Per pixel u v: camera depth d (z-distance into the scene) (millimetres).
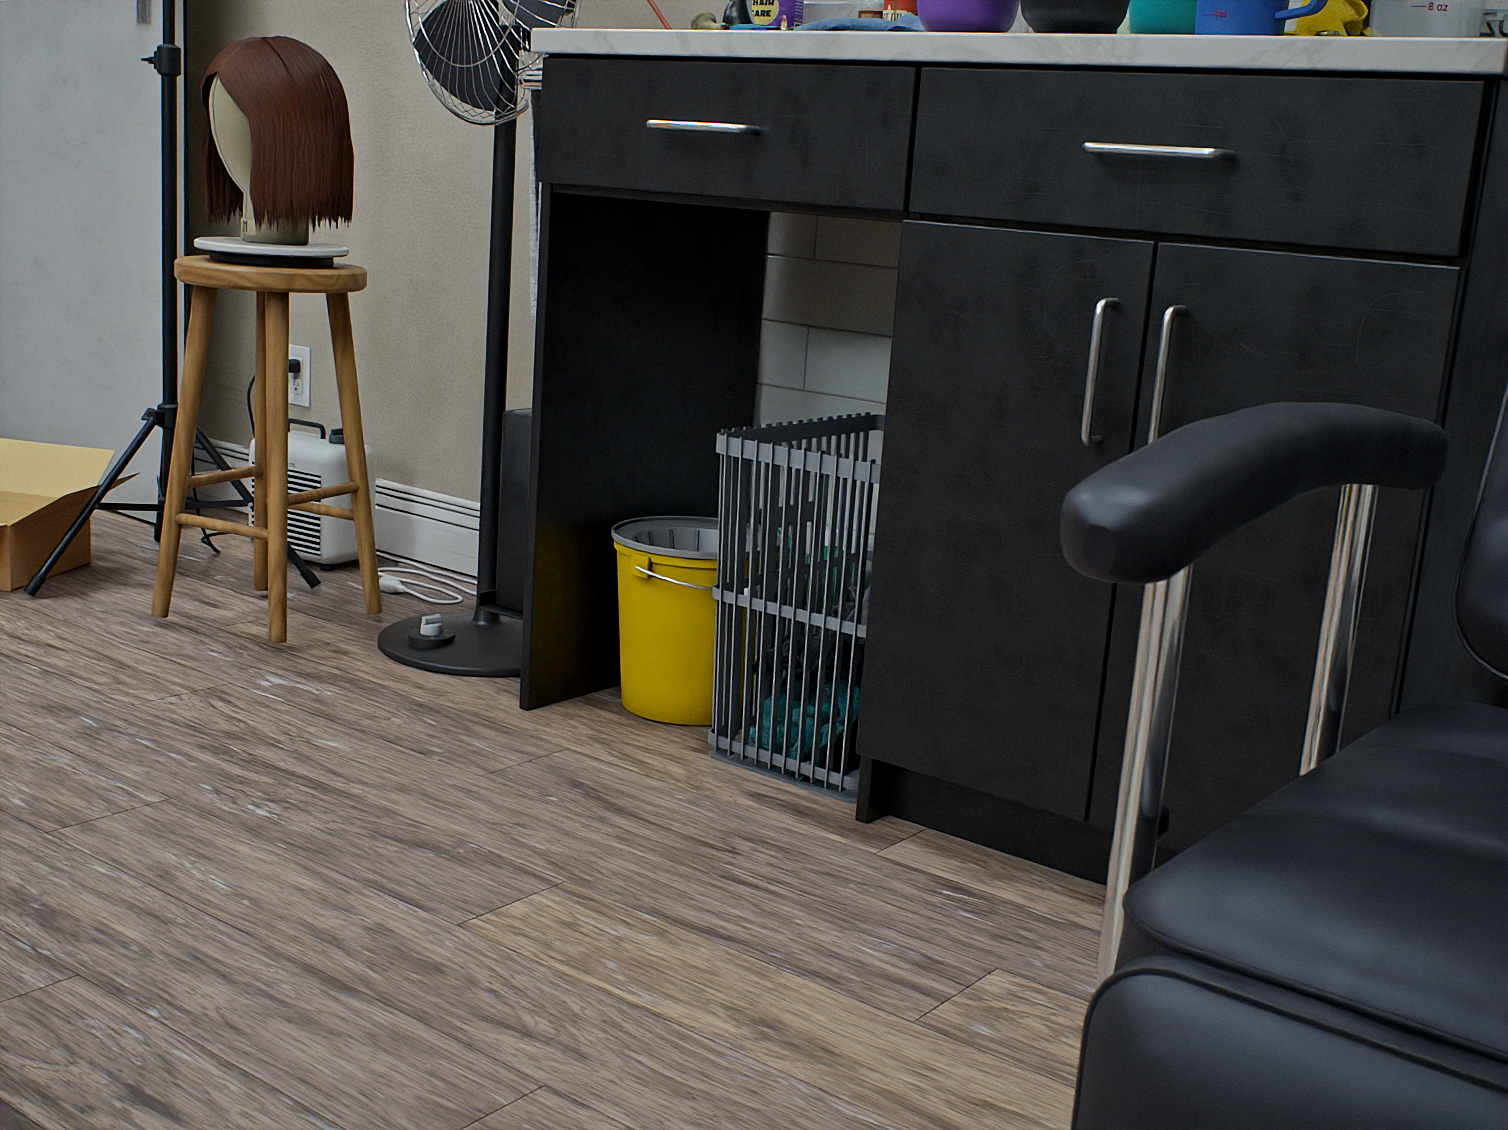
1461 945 763
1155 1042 756
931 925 1780
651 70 2067
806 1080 1457
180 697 2329
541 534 2328
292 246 2531
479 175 2975
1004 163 1798
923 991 1633
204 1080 1390
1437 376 1562
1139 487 850
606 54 2097
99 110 3256
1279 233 1633
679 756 2237
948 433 1883
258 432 2759
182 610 2754
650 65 2067
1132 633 1781
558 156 2176
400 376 3166
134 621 2673
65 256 3398
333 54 3161
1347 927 783
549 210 2226
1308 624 1666
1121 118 1713
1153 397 1694
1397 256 1591
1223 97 1648
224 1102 1361
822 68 1919
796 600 2110
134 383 3298
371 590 2748
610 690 2496
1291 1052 726
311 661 2532
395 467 3208
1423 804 929
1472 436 1666
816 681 2223
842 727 2173
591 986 1597
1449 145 1530
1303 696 1678
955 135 1829
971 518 1879
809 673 2123
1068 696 1836
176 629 2646
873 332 2528
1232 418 968
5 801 1931
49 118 3371
